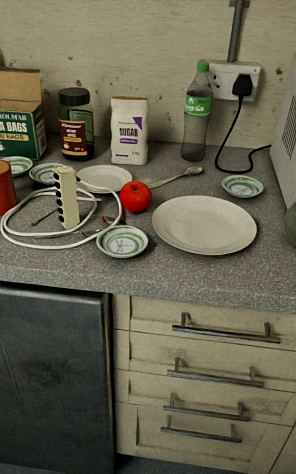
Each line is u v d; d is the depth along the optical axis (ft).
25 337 2.648
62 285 2.290
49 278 2.269
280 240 2.532
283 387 2.825
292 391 2.840
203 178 3.193
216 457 3.619
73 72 3.518
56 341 2.630
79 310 2.406
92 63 3.449
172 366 2.851
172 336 2.646
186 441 3.551
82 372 2.815
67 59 3.457
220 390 2.951
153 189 3.022
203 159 3.484
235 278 2.224
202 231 2.566
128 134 3.192
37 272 2.252
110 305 2.654
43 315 2.481
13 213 2.696
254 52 3.228
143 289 2.222
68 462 3.793
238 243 2.407
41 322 2.527
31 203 2.807
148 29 3.228
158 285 2.188
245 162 3.460
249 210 2.816
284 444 3.327
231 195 2.983
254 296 2.142
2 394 3.159
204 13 3.106
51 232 2.530
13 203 2.685
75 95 3.047
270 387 2.845
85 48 3.381
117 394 3.174
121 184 3.041
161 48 3.302
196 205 2.779
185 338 2.638
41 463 3.892
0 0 3.241
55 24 3.297
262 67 3.289
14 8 3.264
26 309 2.467
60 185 2.355
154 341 2.700
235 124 3.611
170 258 2.352
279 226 2.662
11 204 2.667
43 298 2.385
